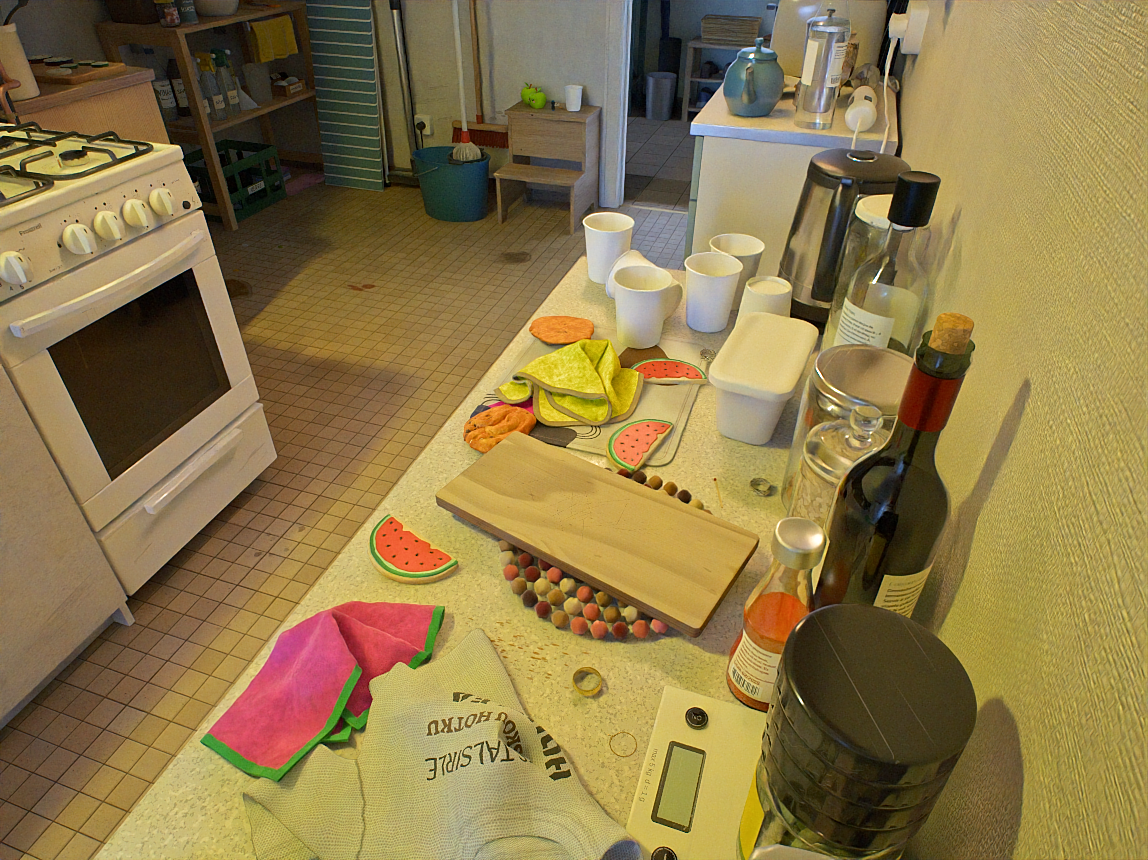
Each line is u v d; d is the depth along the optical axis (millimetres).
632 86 4818
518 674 593
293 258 3052
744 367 812
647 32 4902
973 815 386
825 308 1011
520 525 687
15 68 1678
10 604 1268
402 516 739
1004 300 527
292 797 505
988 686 403
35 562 1297
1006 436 460
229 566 1692
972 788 395
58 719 1382
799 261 1009
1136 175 348
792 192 1590
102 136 1406
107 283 1337
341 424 2132
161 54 3227
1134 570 277
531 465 757
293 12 3440
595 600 655
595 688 576
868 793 330
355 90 3496
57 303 1254
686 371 940
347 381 2313
